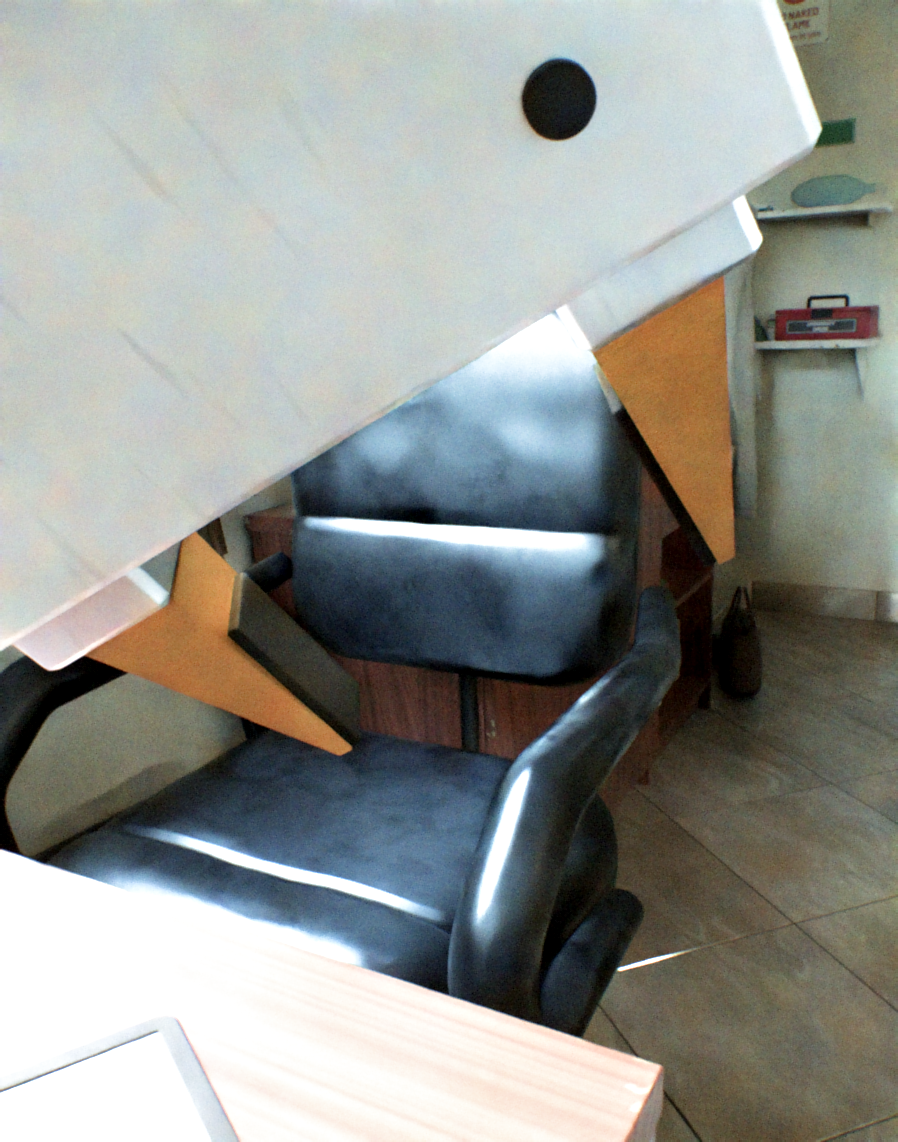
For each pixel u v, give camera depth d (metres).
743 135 0.087
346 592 1.261
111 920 0.516
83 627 0.140
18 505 0.104
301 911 0.880
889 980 1.579
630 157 0.087
